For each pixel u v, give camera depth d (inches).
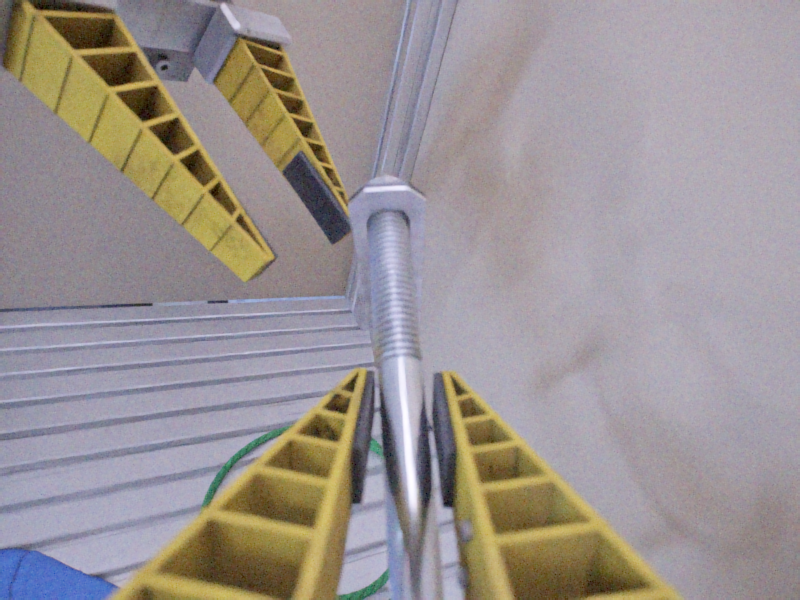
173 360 18.81
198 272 20.92
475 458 2.66
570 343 11.59
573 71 11.07
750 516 7.85
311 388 19.35
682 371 8.87
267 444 16.68
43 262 18.05
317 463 2.72
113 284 19.78
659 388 9.34
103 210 17.56
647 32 9.21
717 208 8.12
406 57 16.43
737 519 8.05
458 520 2.65
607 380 10.56
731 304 7.98
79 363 17.50
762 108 7.40
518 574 1.98
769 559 7.61
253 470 2.38
